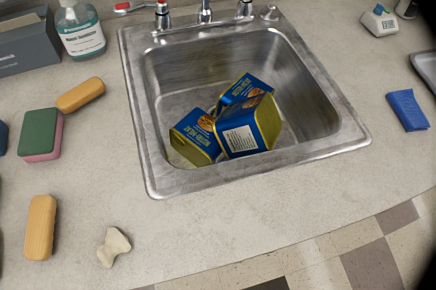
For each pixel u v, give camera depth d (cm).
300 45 54.2
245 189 38.6
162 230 36.0
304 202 37.2
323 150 41.0
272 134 45.0
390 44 55.1
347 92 47.5
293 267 111.3
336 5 62.9
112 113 46.7
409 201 122.7
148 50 54.8
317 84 49.1
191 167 57.0
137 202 38.2
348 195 37.4
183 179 39.5
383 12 55.6
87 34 48.5
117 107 47.3
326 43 54.9
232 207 37.3
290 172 39.7
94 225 36.6
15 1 50.7
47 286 32.5
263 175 39.6
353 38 55.9
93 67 52.9
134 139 43.7
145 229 36.1
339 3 63.5
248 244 34.6
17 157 42.7
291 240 34.6
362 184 38.1
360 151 41.0
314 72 50.0
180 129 52.0
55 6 54.7
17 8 52.3
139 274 33.2
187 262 33.8
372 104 46.0
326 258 112.2
